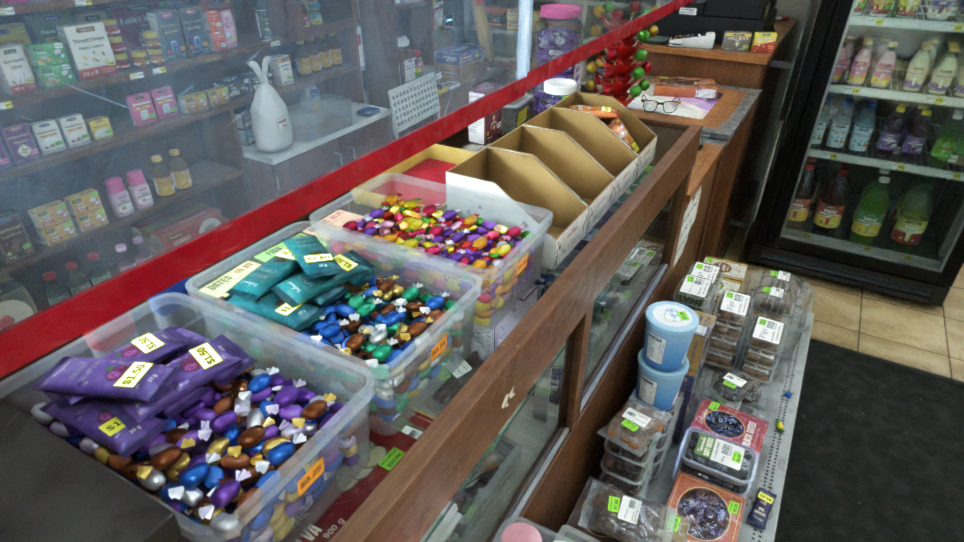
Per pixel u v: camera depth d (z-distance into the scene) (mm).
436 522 909
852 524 1747
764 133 3464
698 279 1698
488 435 761
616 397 1548
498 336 1081
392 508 579
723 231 2922
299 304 705
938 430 2056
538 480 1088
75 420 555
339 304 750
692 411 1691
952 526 1746
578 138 1277
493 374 736
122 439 537
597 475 1615
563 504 1322
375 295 744
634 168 1230
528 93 3824
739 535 1366
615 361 1389
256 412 582
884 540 1705
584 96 1373
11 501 342
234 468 535
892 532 1727
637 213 1160
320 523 669
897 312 2642
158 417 585
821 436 2027
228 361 611
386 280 760
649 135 1340
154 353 611
